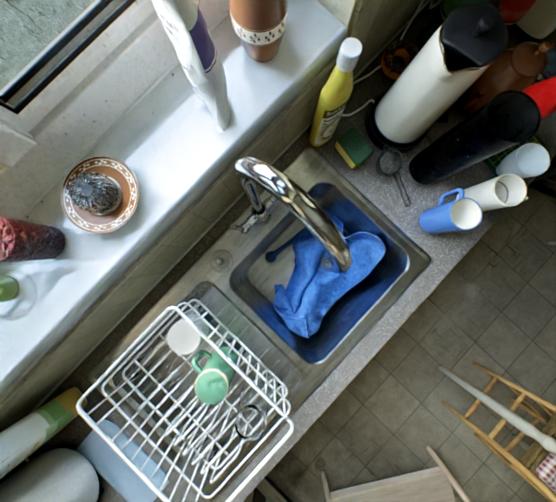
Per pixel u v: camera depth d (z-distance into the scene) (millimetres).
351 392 1375
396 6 419
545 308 1400
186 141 340
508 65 415
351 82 357
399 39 538
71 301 328
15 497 378
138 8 277
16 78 265
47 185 332
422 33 501
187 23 193
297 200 152
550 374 1379
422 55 349
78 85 283
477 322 1396
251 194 298
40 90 266
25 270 330
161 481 481
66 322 338
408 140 481
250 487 484
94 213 319
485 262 1416
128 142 340
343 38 360
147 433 488
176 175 337
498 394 1373
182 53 231
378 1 351
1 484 407
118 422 492
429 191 518
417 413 1368
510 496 1342
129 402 493
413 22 540
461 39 305
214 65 248
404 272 507
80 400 375
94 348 500
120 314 479
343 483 1347
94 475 468
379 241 548
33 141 273
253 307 521
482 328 1394
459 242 512
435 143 433
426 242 512
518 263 1415
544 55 399
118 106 328
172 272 509
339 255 177
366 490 1193
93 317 388
